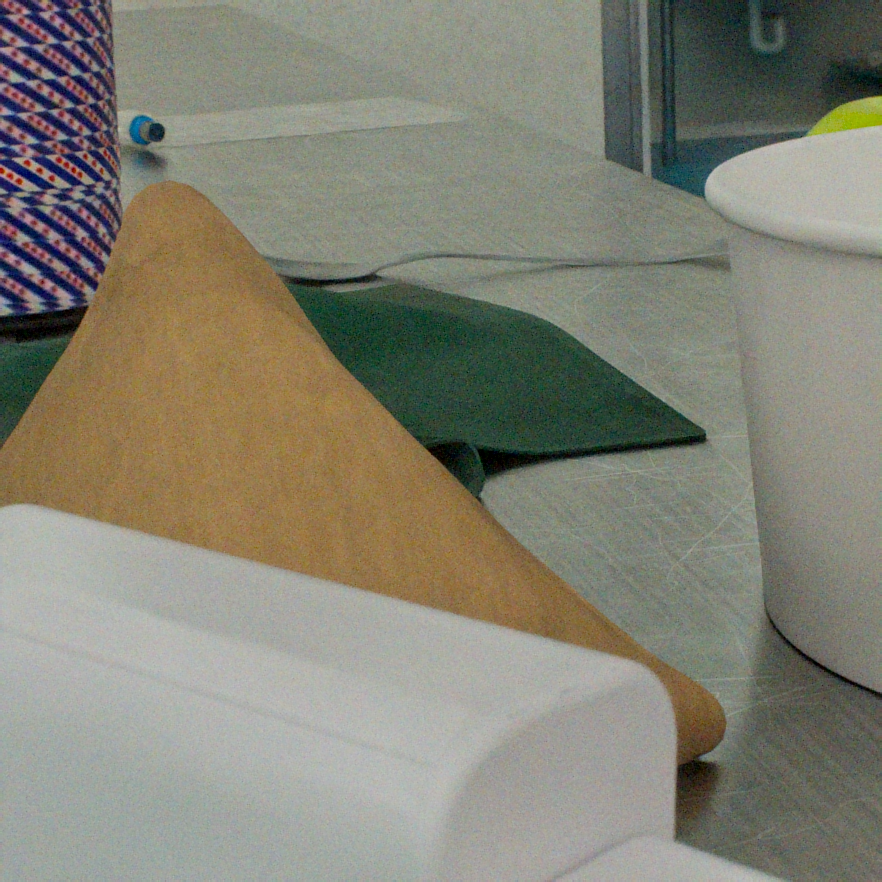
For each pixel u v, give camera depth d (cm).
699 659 37.7
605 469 49.6
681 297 68.2
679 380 57.6
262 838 16.1
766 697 35.9
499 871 15.7
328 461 31.1
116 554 19.3
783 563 37.8
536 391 56.6
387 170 99.6
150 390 32.9
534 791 15.8
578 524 45.6
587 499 47.4
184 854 16.7
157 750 16.7
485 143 107.3
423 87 135.4
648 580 41.9
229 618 17.6
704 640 38.6
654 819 17.2
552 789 16.0
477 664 16.6
